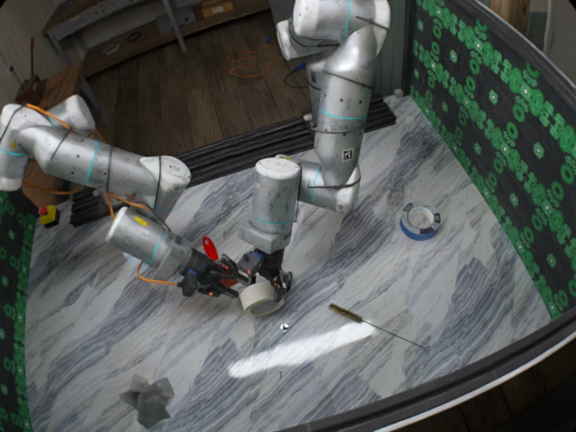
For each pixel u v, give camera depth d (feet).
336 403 2.818
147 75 10.607
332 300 3.318
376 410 1.144
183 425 2.883
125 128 9.300
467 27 2.825
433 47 3.569
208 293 3.116
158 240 2.735
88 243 4.165
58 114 3.179
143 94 10.032
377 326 3.116
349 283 3.381
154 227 2.770
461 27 2.916
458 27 2.963
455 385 1.155
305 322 3.247
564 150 2.175
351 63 2.188
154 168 2.667
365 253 3.519
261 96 8.965
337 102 2.320
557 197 2.412
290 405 2.867
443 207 3.645
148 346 3.341
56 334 3.547
